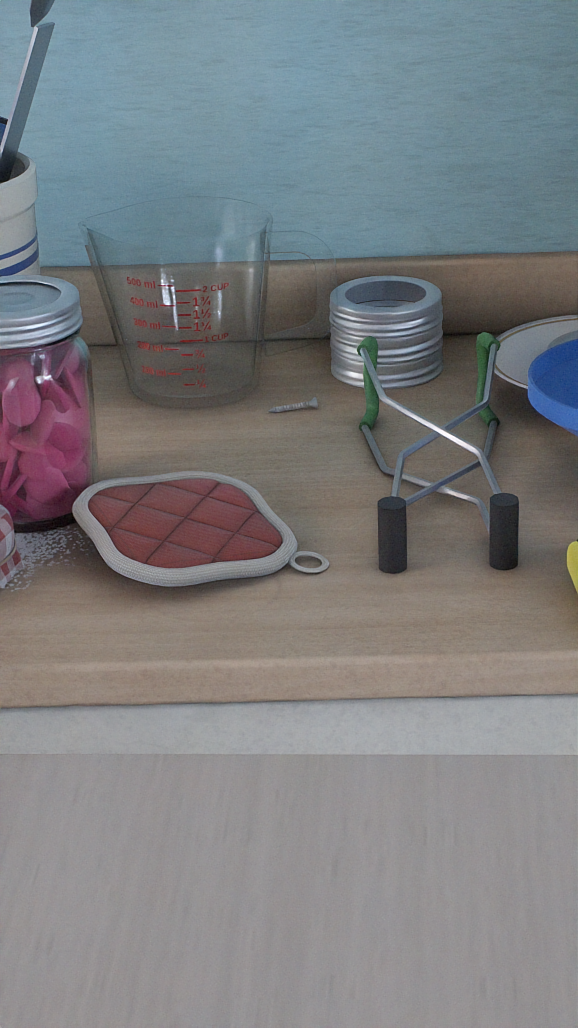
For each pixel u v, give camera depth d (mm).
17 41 1433
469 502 1238
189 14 1424
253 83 1442
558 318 1463
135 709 1112
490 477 1187
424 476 1286
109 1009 749
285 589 1159
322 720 1113
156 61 1437
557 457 1304
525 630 1108
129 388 1431
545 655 1086
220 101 1448
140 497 1214
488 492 1262
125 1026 740
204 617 1134
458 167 1465
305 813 856
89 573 1185
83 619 1137
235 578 1165
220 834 845
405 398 1398
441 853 828
